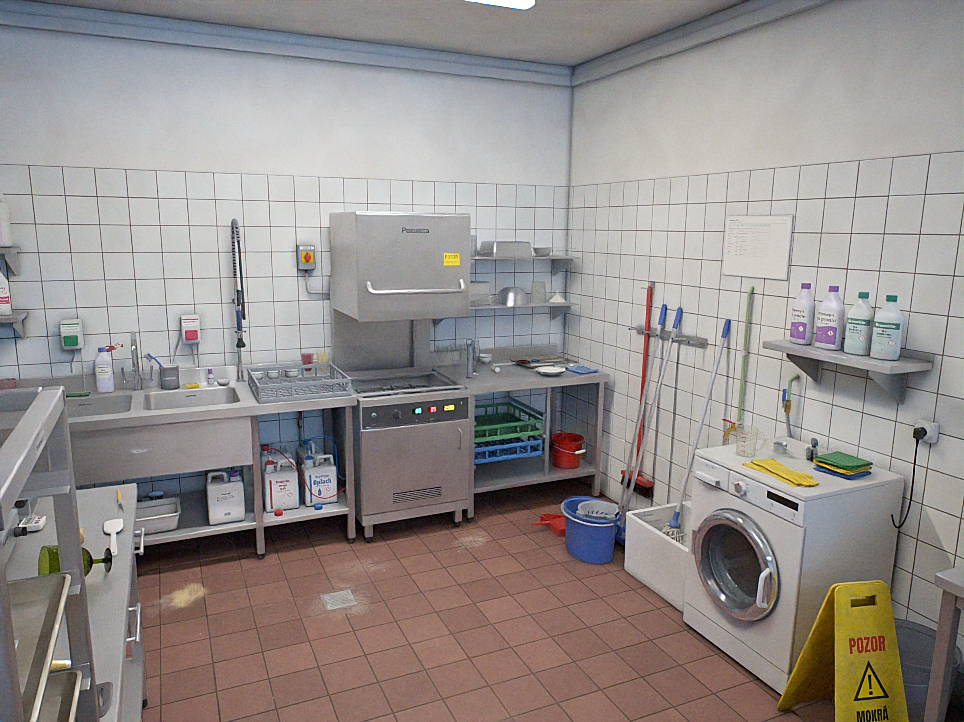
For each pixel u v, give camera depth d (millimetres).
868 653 2409
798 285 3251
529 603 3444
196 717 2625
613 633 3197
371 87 4309
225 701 2714
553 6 3521
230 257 4143
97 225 3833
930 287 2695
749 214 3490
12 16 3493
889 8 2773
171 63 3846
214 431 3617
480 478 4523
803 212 3198
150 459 3514
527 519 4435
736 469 2892
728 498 2949
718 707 2711
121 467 3465
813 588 2696
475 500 4734
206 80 3931
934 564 2758
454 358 4843
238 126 4040
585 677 2882
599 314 4752
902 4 2725
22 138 3630
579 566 3826
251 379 3966
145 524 3629
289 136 4164
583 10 3581
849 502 2693
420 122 4473
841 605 2407
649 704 2723
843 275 3034
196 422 3573
